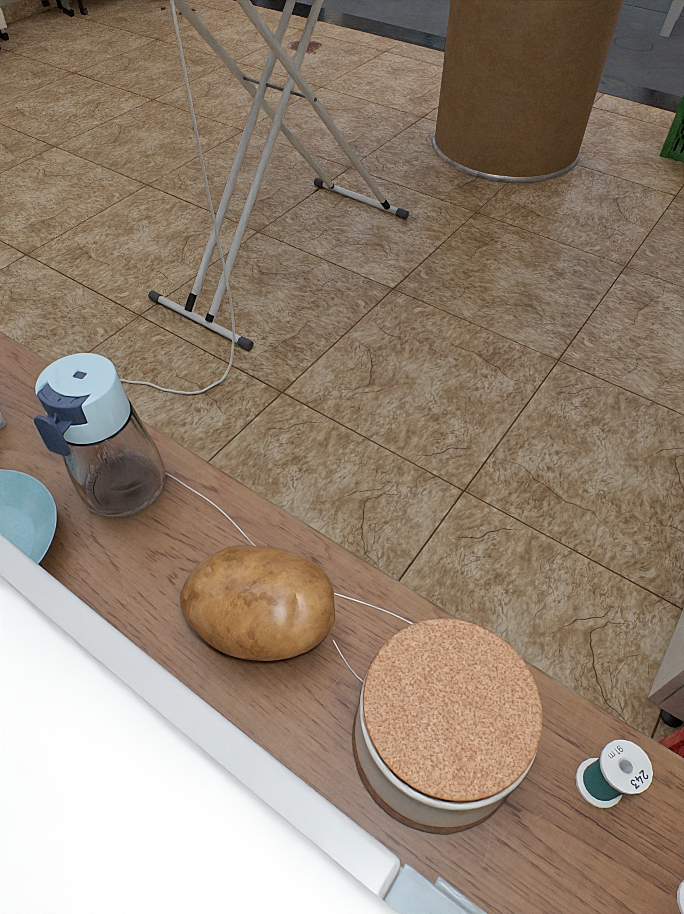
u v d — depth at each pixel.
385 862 0.269
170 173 2.293
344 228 2.063
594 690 1.133
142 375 1.638
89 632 0.334
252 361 1.670
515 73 1.976
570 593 1.253
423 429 1.522
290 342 1.716
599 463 1.457
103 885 0.087
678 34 3.216
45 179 2.272
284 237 2.031
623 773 0.325
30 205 2.161
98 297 1.841
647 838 0.346
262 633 0.359
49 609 0.342
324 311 1.798
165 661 0.410
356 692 0.397
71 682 0.110
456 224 2.079
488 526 1.351
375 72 2.873
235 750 0.297
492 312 1.796
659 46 3.104
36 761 0.097
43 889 0.086
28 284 1.881
